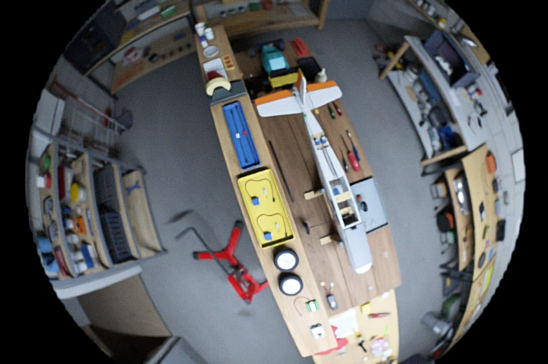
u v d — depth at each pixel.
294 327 0.683
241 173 0.770
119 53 1.886
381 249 1.015
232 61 0.842
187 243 1.890
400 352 1.619
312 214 1.045
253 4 2.020
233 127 0.792
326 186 0.841
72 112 1.213
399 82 1.918
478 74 0.894
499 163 1.092
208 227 1.914
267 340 1.733
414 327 1.694
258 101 0.890
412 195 1.951
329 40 2.229
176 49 2.000
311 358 1.681
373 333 1.053
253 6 2.057
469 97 1.233
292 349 1.710
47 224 0.606
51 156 0.667
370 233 1.028
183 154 2.013
